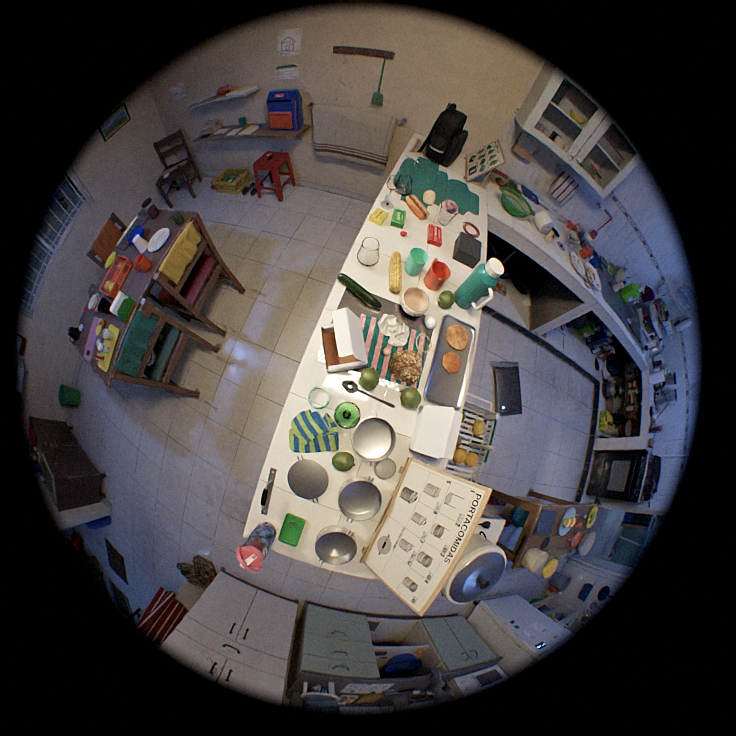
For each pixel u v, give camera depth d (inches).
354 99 41.58
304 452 27.99
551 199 45.98
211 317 66.85
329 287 72.71
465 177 43.68
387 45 21.15
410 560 20.23
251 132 50.46
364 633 37.04
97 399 53.71
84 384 53.33
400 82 32.78
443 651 27.90
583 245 45.55
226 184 73.72
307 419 28.20
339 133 52.30
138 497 49.03
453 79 26.70
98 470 46.68
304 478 26.96
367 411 30.00
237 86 34.95
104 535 37.72
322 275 73.46
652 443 32.34
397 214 36.52
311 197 81.39
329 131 52.10
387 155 56.54
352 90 38.43
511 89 21.47
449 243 37.69
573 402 73.75
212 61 20.13
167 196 76.70
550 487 64.57
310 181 79.76
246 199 79.11
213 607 29.13
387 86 35.07
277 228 76.43
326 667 20.70
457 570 19.18
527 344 76.37
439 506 21.85
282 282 71.66
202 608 26.47
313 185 81.30
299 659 22.67
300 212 79.01
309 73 32.99
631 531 48.42
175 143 56.99
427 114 40.79
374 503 27.07
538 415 70.55
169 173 60.61
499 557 19.35
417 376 30.40
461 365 32.52
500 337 75.41
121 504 46.04
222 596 35.27
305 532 25.54
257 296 69.85
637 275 39.76
